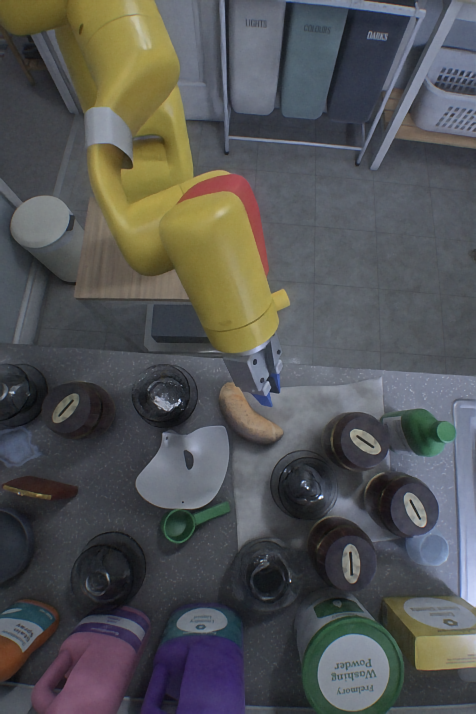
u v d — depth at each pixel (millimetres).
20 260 1479
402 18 1184
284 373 672
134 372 664
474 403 665
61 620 558
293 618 571
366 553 493
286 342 1633
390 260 1754
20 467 616
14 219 1331
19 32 288
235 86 1510
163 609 568
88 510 603
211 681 378
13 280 1444
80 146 1869
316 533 543
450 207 1846
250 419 605
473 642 454
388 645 453
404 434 559
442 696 544
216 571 586
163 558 588
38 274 1595
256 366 353
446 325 1679
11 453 621
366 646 453
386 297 1704
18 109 1927
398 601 564
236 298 287
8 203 1366
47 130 1892
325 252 1753
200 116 1898
